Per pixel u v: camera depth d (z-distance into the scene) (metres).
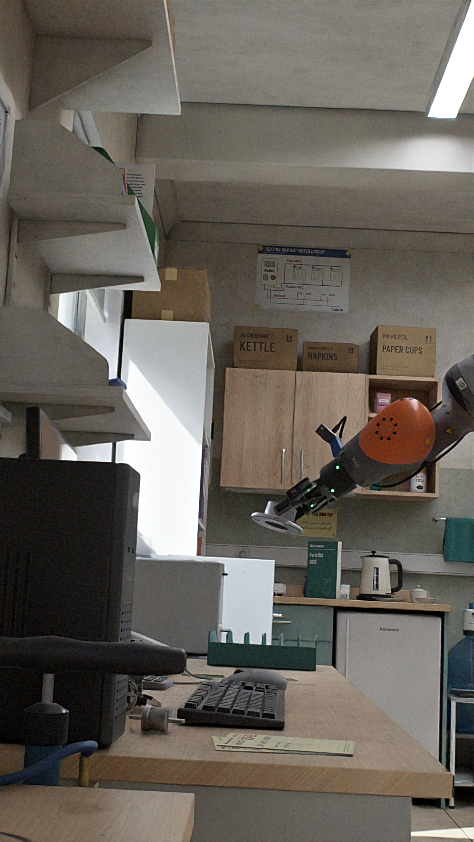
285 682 1.856
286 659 2.454
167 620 2.810
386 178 4.475
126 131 4.106
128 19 2.365
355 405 5.485
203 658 2.708
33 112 2.475
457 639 5.599
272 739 1.259
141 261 2.577
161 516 4.080
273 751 1.179
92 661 0.957
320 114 4.415
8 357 2.156
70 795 0.889
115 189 2.208
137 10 2.326
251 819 1.100
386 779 1.101
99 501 1.178
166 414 4.139
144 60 2.546
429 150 4.387
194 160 4.391
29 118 2.437
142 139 4.404
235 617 3.524
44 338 2.162
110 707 1.145
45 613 1.162
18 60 2.305
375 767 1.113
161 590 2.822
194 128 4.410
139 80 2.648
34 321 2.167
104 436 2.648
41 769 0.897
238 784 1.101
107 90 2.711
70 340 2.160
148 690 1.811
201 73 4.183
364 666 5.020
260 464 5.443
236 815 1.101
